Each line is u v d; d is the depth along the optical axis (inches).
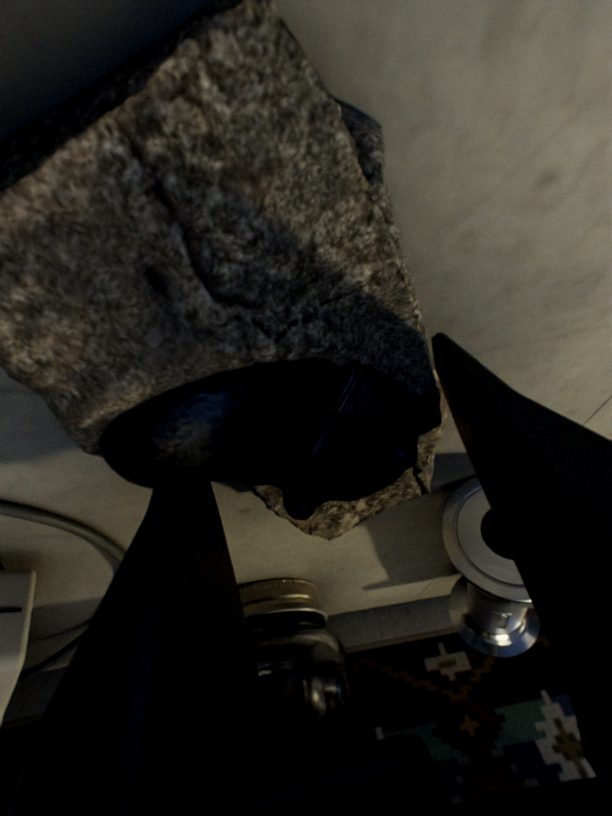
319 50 2.89
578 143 3.69
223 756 3.79
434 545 10.34
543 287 4.81
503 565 7.11
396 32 2.90
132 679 3.17
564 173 3.86
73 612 9.15
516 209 4.02
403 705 12.34
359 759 2.53
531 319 5.15
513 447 3.72
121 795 2.75
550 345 5.57
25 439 5.05
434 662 13.04
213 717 3.80
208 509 4.90
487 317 4.98
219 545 4.93
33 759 3.03
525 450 3.54
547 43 3.14
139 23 2.65
